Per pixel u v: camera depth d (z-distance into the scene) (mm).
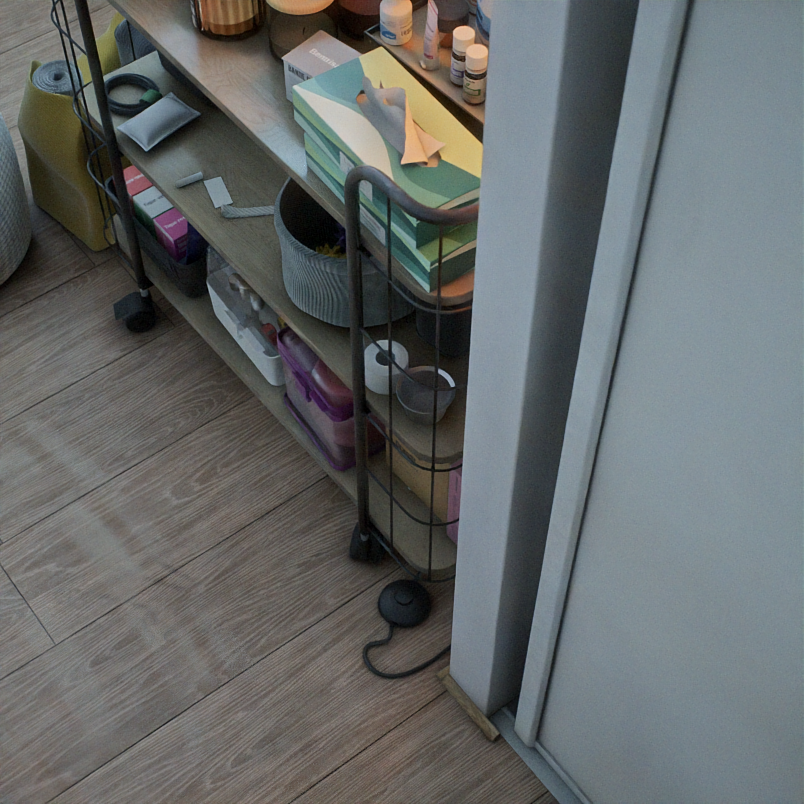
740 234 1013
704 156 1002
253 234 1946
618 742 1679
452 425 1762
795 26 868
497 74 1112
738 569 1251
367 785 1900
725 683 1381
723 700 1402
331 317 1815
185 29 1741
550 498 1572
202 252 2151
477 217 1388
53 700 1969
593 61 1060
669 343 1159
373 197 1498
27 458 2202
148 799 1888
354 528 2078
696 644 1389
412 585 2052
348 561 2098
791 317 1013
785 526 1156
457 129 1506
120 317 2312
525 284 1245
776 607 1231
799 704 1284
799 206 947
